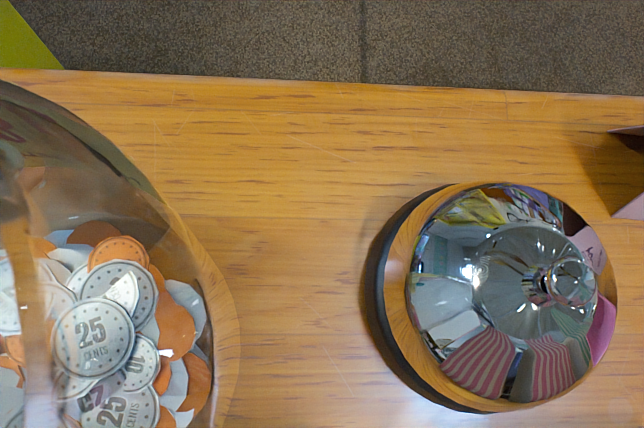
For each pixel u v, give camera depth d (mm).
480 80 1235
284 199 186
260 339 176
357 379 176
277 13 1218
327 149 192
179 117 189
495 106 202
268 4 1221
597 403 182
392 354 168
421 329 147
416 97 199
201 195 184
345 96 197
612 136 204
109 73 191
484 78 1237
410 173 193
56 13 1165
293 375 174
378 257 174
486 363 141
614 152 203
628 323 189
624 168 202
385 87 200
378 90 199
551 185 197
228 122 190
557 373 143
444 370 147
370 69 1213
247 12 1211
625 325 189
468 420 177
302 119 193
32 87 185
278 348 176
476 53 1249
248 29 1203
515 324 137
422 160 194
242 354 174
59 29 1158
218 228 182
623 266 194
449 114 199
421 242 152
